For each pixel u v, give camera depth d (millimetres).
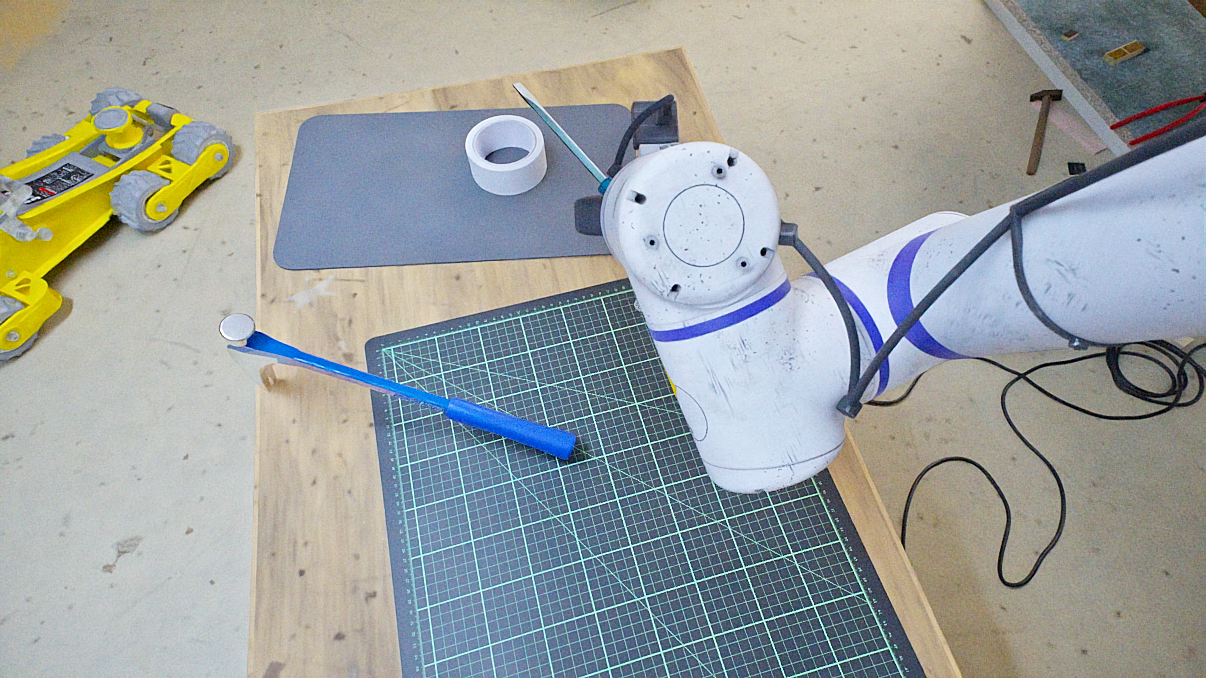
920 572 1485
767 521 817
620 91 1170
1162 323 365
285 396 907
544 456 859
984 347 477
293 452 871
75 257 1906
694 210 480
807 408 522
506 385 906
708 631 762
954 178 1999
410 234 1027
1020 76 2186
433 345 937
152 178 1881
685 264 484
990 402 1668
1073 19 2194
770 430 516
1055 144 2051
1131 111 2007
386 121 1137
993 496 1561
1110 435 1627
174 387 1718
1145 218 346
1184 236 330
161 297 1842
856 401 519
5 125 2135
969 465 1595
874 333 532
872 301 536
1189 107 2008
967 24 2305
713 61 2251
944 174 2007
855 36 2292
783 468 522
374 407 894
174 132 1953
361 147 1111
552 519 821
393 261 1004
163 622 1465
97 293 1850
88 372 1741
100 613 1477
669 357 532
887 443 1621
